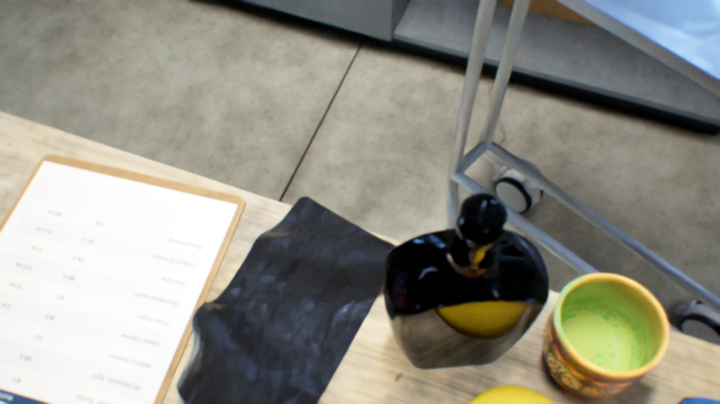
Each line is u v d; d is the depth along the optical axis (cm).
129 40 210.4
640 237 176.4
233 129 193.3
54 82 201.5
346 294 67.7
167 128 193.2
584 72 190.3
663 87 187.7
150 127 193.4
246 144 190.7
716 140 192.5
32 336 65.5
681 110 184.0
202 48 209.0
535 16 201.3
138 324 66.1
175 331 65.8
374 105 198.3
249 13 216.9
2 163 76.2
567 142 191.8
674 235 176.8
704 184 184.9
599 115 196.8
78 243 70.6
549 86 200.1
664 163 188.3
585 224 178.2
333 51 209.0
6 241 70.6
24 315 66.5
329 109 197.4
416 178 185.3
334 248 68.1
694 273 171.3
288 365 63.7
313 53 208.5
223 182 184.1
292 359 64.3
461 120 137.4
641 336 61.8
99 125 193.5
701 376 64.4
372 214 179.3
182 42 210.2
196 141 191.0
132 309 66.9
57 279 68.5
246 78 203.1
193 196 73.6
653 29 86.4
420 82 202.9
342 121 195.1
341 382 63.8
